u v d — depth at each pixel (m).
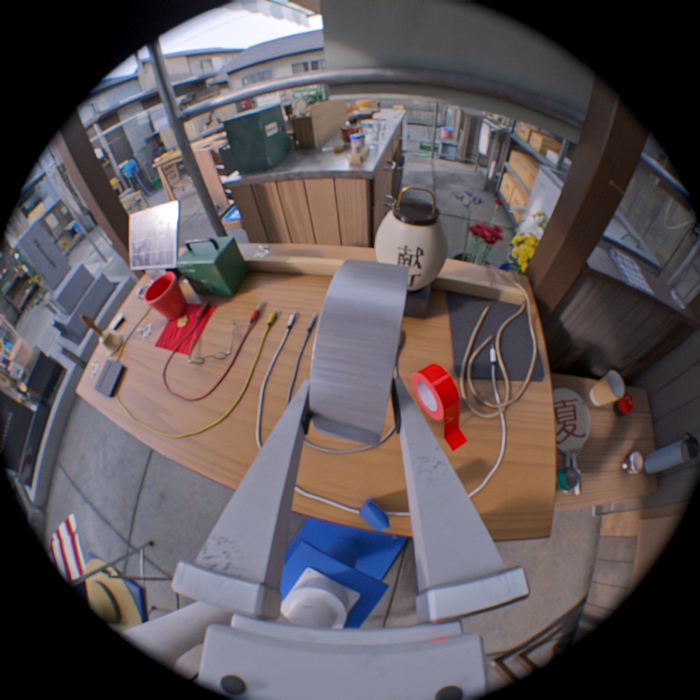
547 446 0.374
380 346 0.108
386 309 0.112
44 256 0.869
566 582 0.589
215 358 0.517
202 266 0.523
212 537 0.061
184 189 3.146
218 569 0.052
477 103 0.423
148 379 0.498
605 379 0.567
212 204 0.822
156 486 0.977
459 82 0.363
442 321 0.532
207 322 0.572
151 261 0.589
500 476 0.361
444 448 0.398
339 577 0.401
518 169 1.636
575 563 0.633
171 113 0.448
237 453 0.410
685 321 0.353
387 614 0.679
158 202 3.150
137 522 0.853
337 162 0.768
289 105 0.772
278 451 0.098
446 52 0.314
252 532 0.065
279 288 0.612
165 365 0.511
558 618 0.477
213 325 0.567
